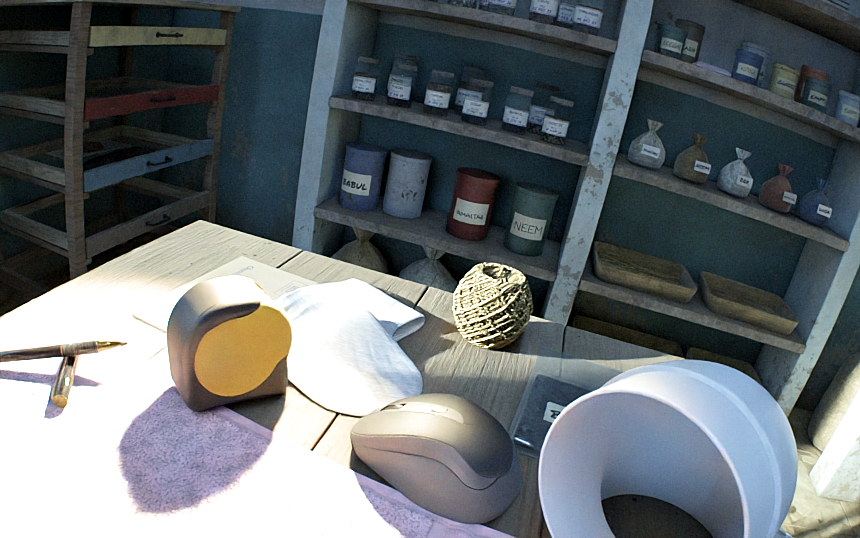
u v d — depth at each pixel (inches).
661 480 12.24
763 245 71.27
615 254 75.31
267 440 11.79
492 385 16.05
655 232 74.99
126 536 8.32
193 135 87.80
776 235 70.25
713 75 54.40
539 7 58.49
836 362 73.57
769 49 61.87
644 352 19.88
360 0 61.13
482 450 11.02
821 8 47.78
